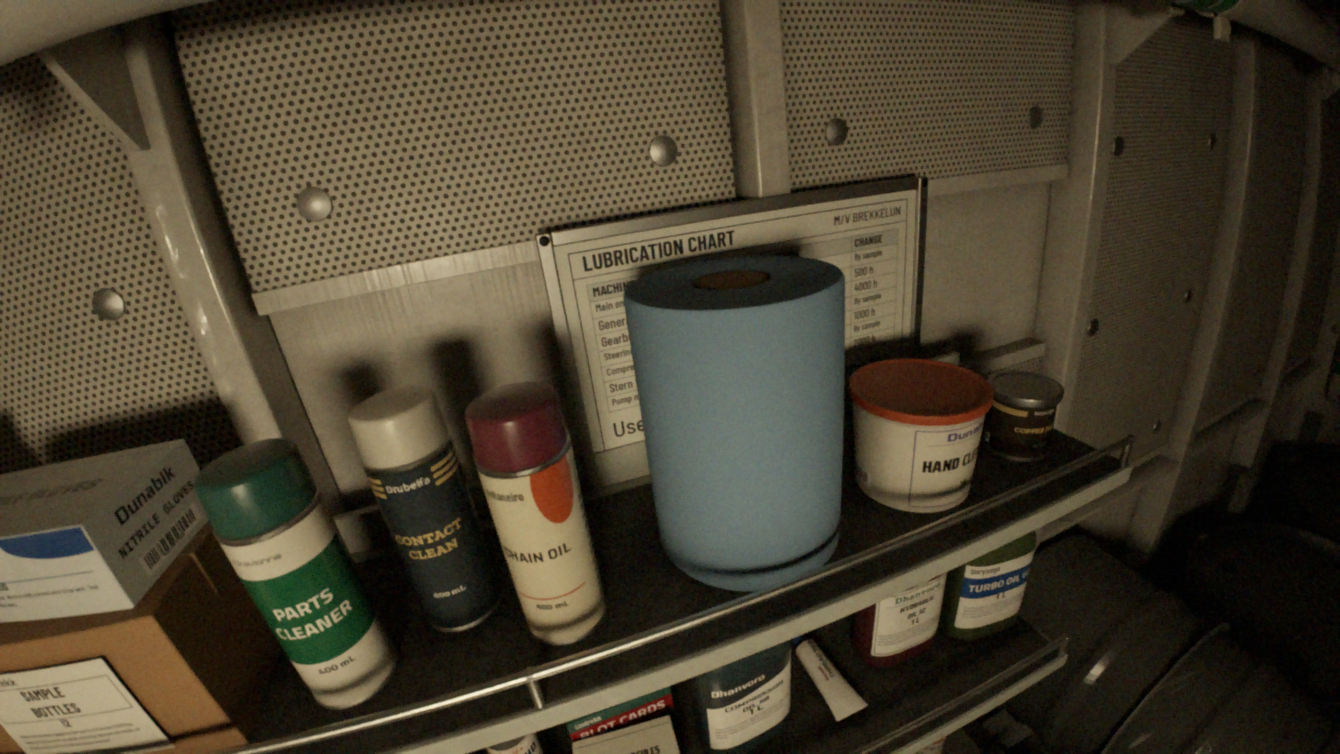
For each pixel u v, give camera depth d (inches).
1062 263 28.82
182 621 11.39
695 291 14.39
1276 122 33.40
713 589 16.01
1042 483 16.43
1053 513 17.17
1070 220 27.70
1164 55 26.81
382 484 13.48
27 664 9.48
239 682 12.81
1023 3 22.80
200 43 14.60
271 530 11.16
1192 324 36.57
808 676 23.94
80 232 15.08
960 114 23.74
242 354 16.69
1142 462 40.36
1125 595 30.26
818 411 13.90
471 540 15.23
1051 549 35.07
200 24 14.42
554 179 19.42
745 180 21.23
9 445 16.08
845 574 15.79
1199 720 22.29
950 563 16.04
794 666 24.56
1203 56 28.03
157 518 12.02
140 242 15.84
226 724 11.78
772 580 15.48
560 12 17.58
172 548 12.29
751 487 14.17
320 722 12.81
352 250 18.11
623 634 14.82
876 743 19.27
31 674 9.44
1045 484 18.08
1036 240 29.49
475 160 18.39
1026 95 24.56
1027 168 25.94
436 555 14.46
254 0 14.70
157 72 13.69
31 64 12.88
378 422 12.89
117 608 10.48
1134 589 30.57
